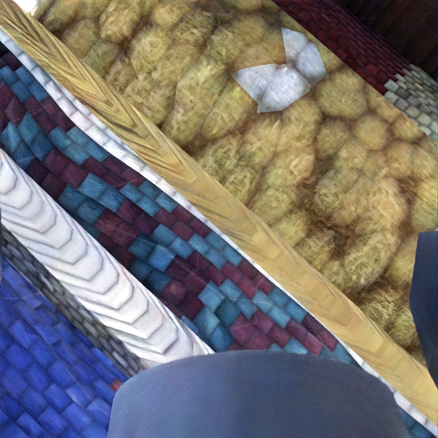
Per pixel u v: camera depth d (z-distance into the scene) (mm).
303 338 171
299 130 224
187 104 230
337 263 225
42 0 243
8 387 147
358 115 235
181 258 169
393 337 223
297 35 244
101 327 161
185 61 229
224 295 168
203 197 219
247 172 228
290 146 225
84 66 227
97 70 234
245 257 176
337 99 235
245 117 227
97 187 172
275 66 232
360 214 222
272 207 227
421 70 299
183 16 228
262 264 215
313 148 223
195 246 172
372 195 221
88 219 173
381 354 214
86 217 173
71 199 173
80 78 224
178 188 218
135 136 221
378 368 211
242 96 226
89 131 177
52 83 180
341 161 222
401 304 222
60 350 150
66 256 166
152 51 230
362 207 222
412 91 289
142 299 168
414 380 214
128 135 220
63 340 153
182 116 230
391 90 288
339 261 225
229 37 231
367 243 223
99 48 234
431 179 232
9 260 167
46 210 170
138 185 175
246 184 228
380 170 226
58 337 153
